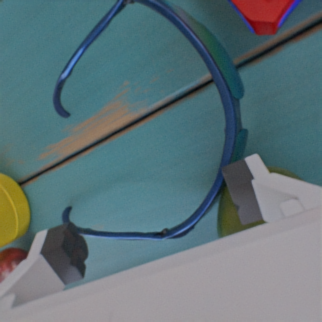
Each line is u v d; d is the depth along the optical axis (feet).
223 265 0.270
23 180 1.006
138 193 0.824
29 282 0.412
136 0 0.585
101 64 0.785
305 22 0.585
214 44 0.573
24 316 0.305
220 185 0.581
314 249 0.252
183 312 0.250
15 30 0.877
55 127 0.893
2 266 0.955
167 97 0.732
